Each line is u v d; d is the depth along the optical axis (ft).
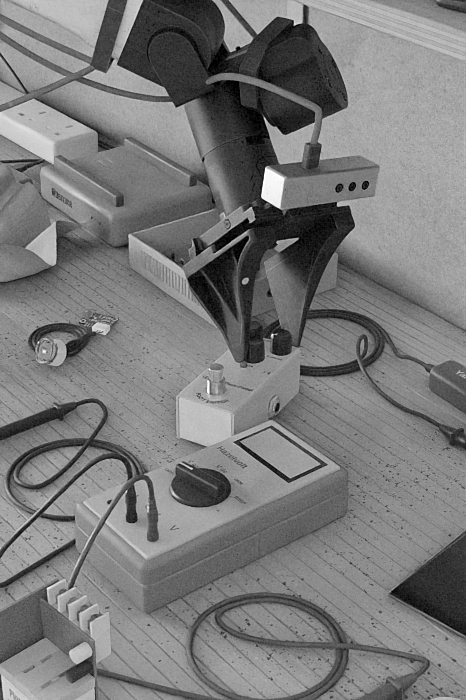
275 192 3.142
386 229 4.070
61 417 3.485
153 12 3.272
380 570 2.991
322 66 3.325
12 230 4.278
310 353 3.799
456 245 3.851
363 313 4.001
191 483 2.998
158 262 4.072
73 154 4.955
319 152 3.171
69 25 3.349
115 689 2.672
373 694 2.616
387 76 3.865
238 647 2.777
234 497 2.982
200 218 4.314
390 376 3.696
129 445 3.402
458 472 3.312
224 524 2.913
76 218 4.484
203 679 2.684
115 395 3.602
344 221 3.382
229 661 2.742
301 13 4.051
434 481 3.283
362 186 3.261
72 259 4.291
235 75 3.215
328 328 3.922
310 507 3.056
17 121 5.066
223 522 2.910
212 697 2.640
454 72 3.649
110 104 5.116
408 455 3.373
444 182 3.814
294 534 3.056
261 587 2.939
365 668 2.728
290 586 2.942
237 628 2.826
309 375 3.689
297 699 2.644
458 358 3.781
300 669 2.724
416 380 3.679
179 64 3.305
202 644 2.784
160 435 3.441
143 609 2.851
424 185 3.883
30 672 2.417
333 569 2.993
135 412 3.532
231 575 2.973
